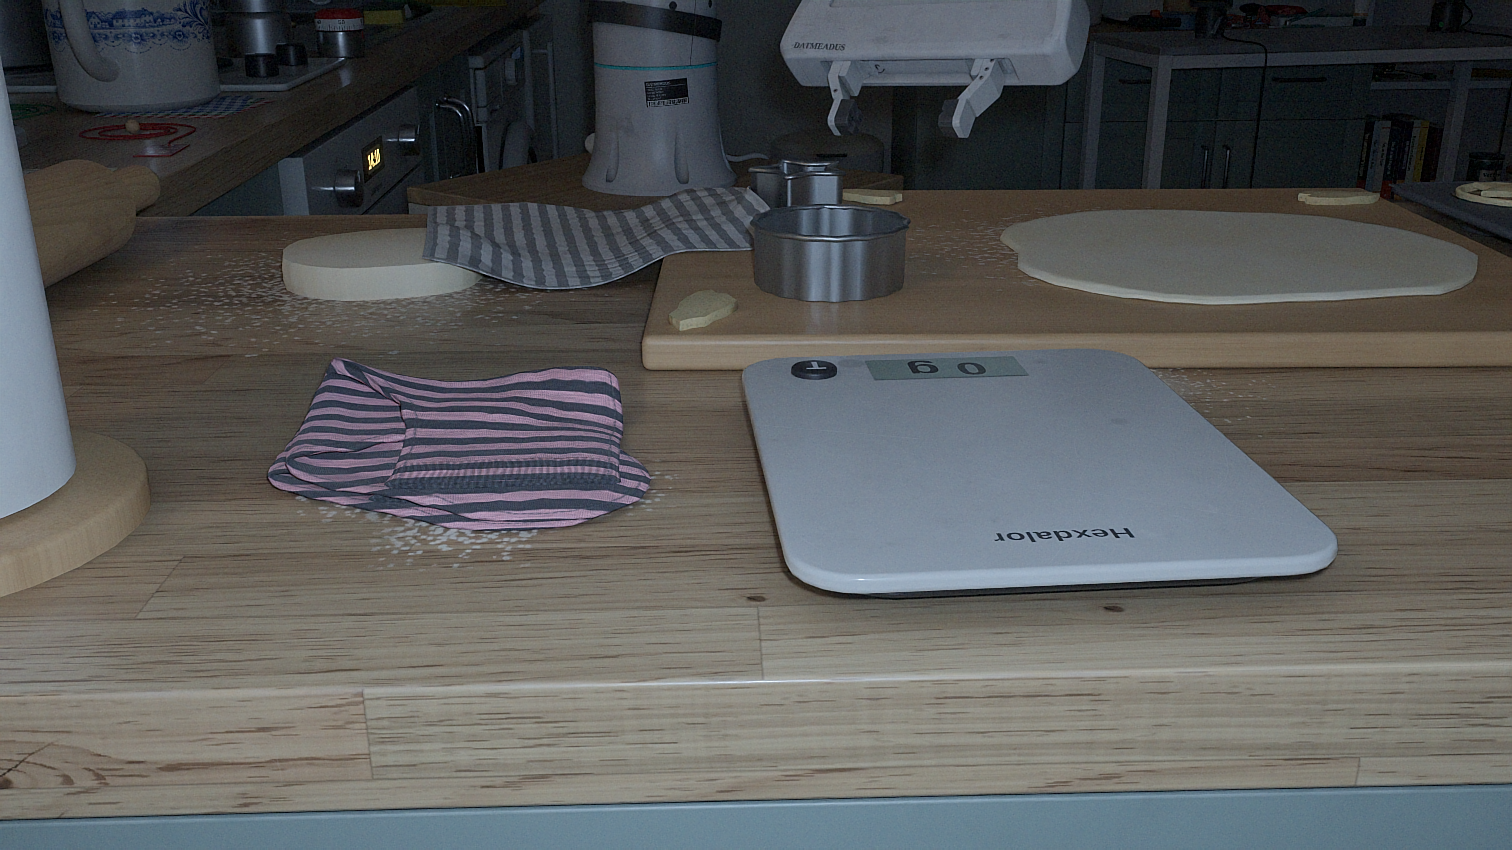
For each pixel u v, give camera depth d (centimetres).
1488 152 371.6
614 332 66.3
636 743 37.1
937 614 39.8
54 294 73.2
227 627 39.3
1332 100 333.1
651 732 37.0
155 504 47.4
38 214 70.7
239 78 157.9
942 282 68.5
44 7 134.3
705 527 45.5
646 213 87.4
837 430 48.7
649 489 48.5
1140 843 38.9
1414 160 360.5
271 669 37.1
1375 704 37.4
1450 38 294.2
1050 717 37.2
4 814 37.2
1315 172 338.9
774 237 65.3
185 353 63.5
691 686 36.6
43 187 73.0
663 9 134.1
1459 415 55.1
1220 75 330.6
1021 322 61.9
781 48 94.3
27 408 43.1
